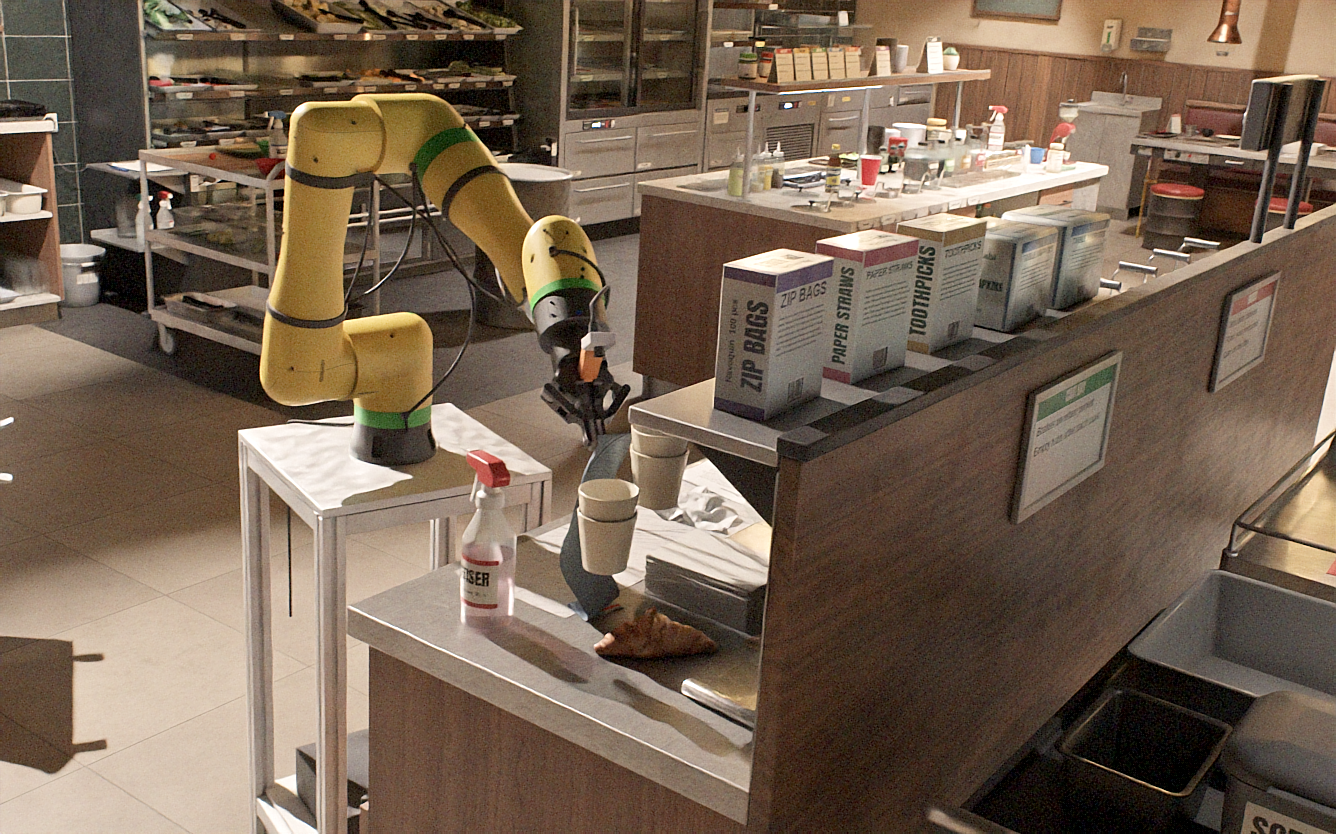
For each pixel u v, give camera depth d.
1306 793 1.399
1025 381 1.874
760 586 1.933
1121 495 2.358
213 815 2.949
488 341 6.561
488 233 2.150
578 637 1.881
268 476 2.473
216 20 6.779
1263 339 2.878
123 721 3.271
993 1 11.711
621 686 1.763
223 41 7.260
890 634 1.705
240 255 5.610
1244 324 2.726
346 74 7.587
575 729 1.706
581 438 5.344
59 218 6.908
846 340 1.669
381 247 7.426
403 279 7.635
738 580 1.939
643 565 2.112
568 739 1.718
